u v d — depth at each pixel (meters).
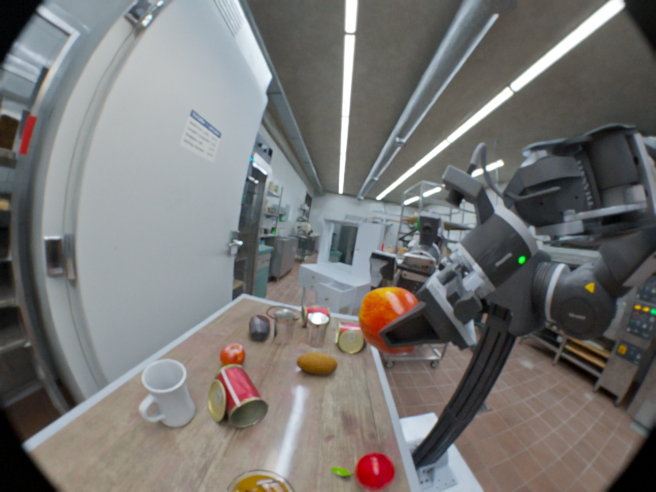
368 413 0.321
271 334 0.612
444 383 1.165
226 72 0.529
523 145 1.912
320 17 1.017
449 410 0.284
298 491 0.126
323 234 2.284
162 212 0.452
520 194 0.104
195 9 0.228
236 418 0.240
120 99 0.196
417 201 8.027
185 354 0.370
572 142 0.060
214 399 0.255
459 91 1.568
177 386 0.187
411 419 0.505
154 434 0.127
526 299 0.195
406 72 1.572
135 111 0.253
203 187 0.640
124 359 0.275
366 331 0.167
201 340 0.457
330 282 1.750
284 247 3.463
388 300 0.166
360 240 1.900
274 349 0.529
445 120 2.235
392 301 0.163
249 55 0.704
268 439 0.220
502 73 1.015
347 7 0.856
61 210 0.142
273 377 0.403
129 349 0.303
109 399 0.124
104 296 0.248
